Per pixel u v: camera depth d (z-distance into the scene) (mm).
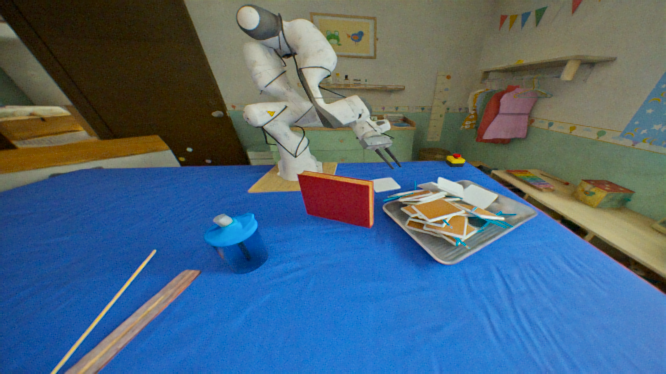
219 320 321
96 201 635
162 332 304
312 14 1628
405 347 293
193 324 315
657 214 851
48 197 650
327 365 272
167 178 802
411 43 1850
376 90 2035
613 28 968
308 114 716
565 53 1193
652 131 766
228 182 781
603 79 1016
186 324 315
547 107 1320
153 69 1528
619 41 948
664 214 832
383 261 439
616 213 888
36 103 5316
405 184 801
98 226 524
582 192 979
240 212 597
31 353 277
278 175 822
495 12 1760
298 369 267
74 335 297
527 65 1216
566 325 326
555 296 373
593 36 1050
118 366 266
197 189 723
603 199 894
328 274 405
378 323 322
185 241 481
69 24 1336
